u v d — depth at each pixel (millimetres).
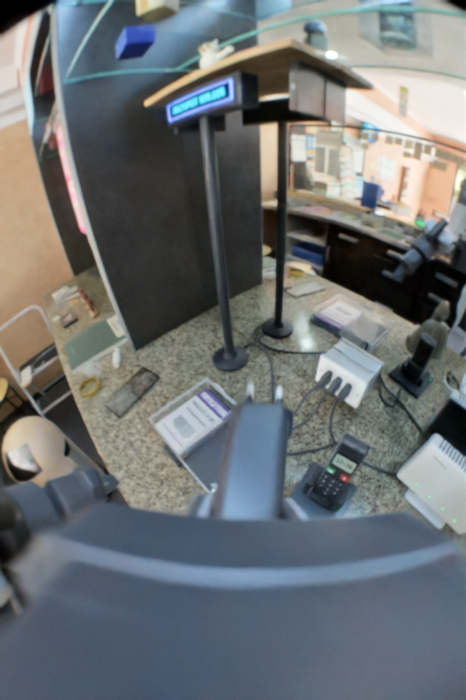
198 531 52
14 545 146
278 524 58
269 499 98
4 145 521
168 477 512
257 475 105
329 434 567
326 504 440
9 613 515
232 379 677
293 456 537
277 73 189
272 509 96
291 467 522
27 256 1118
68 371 729
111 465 527
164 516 57
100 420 605
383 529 53
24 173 754
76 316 920
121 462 532
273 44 108
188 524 54
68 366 744
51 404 1403
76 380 700
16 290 1182
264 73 191
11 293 1162
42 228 1086
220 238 452
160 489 495
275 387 656
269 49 116
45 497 208
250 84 183
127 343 795
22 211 909
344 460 377
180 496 487
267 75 199
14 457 740
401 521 56
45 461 824
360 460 361
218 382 672
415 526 52
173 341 786
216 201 390
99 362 745
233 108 222
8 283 1108
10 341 1321
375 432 563
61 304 1052
